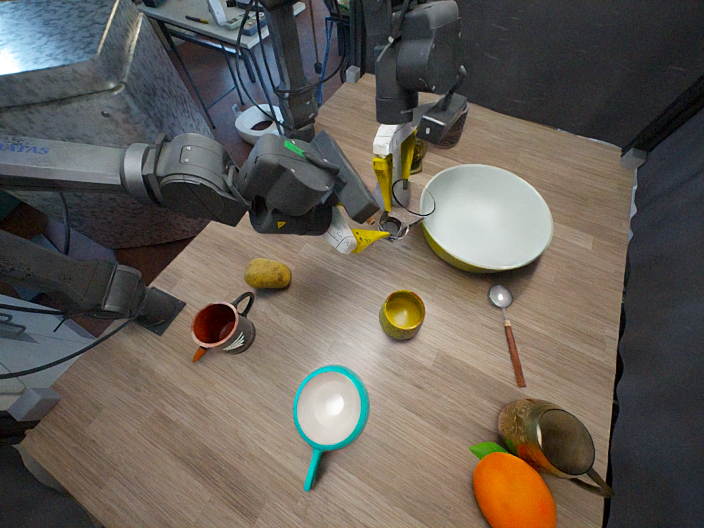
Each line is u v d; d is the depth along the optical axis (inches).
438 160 30.41
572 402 19.21
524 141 31.75
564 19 25.30
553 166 29.86
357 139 32.10
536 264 24.28
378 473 17.39
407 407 19.10
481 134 32.38
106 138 41.31
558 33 26.21
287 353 20.84
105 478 17.39
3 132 37.21
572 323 21.80
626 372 19.85
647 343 18.84
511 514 13.08
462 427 18.53
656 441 15.68
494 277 23.71
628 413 18.27
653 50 24.30
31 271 13.58
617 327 21.64
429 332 21.52
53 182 8.54
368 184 28.81
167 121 48.32
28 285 14.09
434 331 21.55
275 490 17.03
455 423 18.64
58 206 50.02
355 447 18.04
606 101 28.53
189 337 21.45
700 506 12.96
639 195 27.17
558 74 28.68
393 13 11.12
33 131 37.87
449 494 16.90
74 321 57.56
